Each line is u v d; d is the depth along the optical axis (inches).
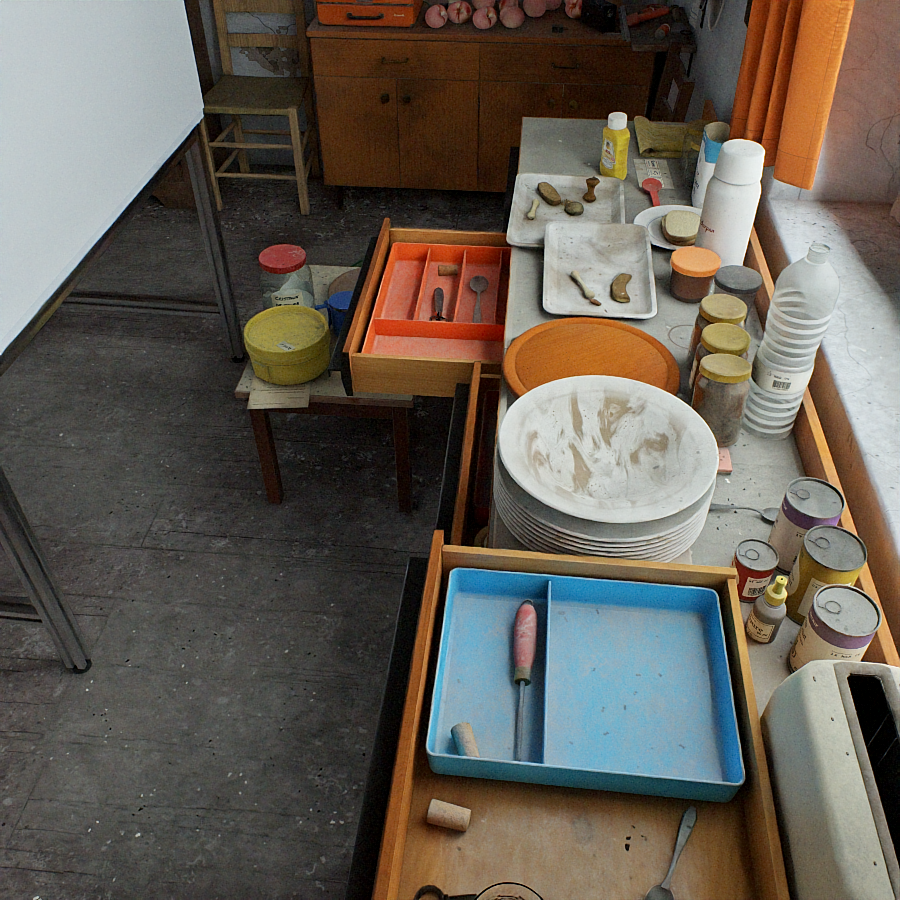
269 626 84.78
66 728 76.69
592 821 36.10
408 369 64.30
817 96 62.34
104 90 73.96
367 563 90.67
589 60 125.86
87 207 72.80
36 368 115.35
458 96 131.06
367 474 100.44
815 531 42.55
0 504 65.29
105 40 73.46
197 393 111.42
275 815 70.94
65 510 96.23
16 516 67.74
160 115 84.71
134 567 90.21
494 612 43.83
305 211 146.19
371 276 70.82
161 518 95.31
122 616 85.68
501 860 34.94
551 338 60.49
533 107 131.13
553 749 38.35
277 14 142.43
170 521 94.98
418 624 39.07
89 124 72.04
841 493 44.25
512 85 129.23
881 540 46.13
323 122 135.69
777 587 40.90
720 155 62.18
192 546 92.28
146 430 106.14
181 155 91.67
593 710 39.76
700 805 36.60
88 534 93.58
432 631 41.07
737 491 50.92
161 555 91.39
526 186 79.77
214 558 91.07
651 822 36.07
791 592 43.49
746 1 83.92
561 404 48.80
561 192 78.95
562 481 45.75
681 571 42.26
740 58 84.93
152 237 141.32
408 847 35.32
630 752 38.24
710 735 38.84
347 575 89.38
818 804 30.85
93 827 70.22
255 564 90.47
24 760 74.46
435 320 72.35
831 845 29.58
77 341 119.87
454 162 138.12
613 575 43.00
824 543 41.97
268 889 66.66
